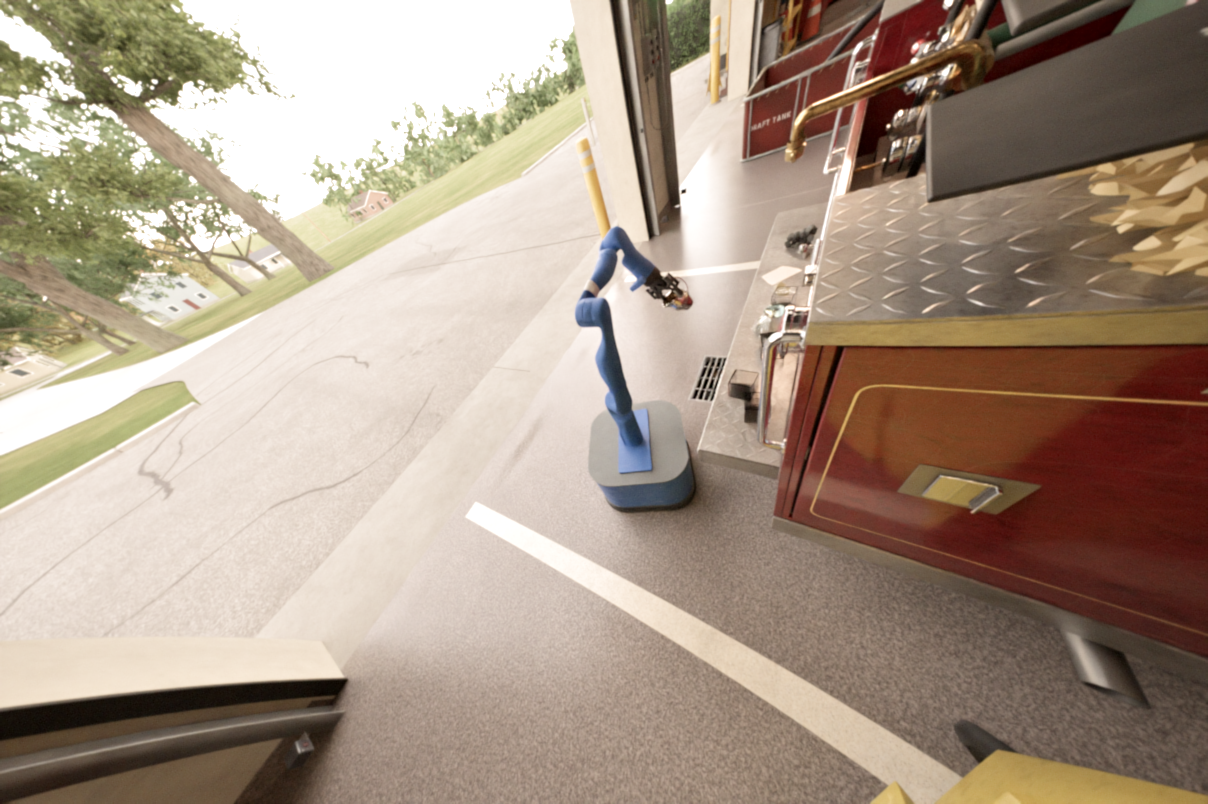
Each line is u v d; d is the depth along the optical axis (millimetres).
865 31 3787
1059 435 438
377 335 4829
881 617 1054
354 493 2445
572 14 2573
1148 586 571
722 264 2709
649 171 3112
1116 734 864
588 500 1673
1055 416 422
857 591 1106
